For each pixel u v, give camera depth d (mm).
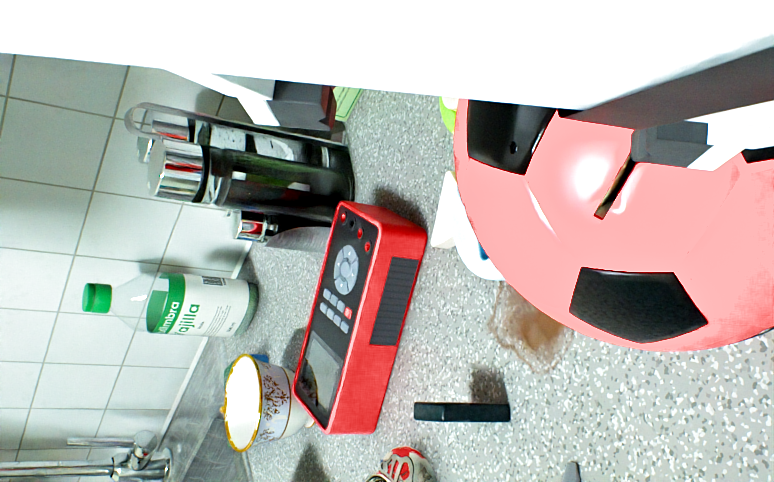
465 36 78
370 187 736
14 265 896
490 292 564
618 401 452
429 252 638
